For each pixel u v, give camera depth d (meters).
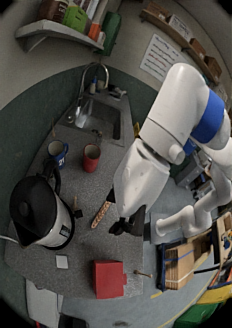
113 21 0.504
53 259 0.203
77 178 0.429
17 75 0.136
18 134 0.234
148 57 1.049
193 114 0.100
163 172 0.125
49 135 0.494
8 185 0.199
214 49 0.517
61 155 0.365
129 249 0.323
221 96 0.884
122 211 0.148
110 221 0.374
